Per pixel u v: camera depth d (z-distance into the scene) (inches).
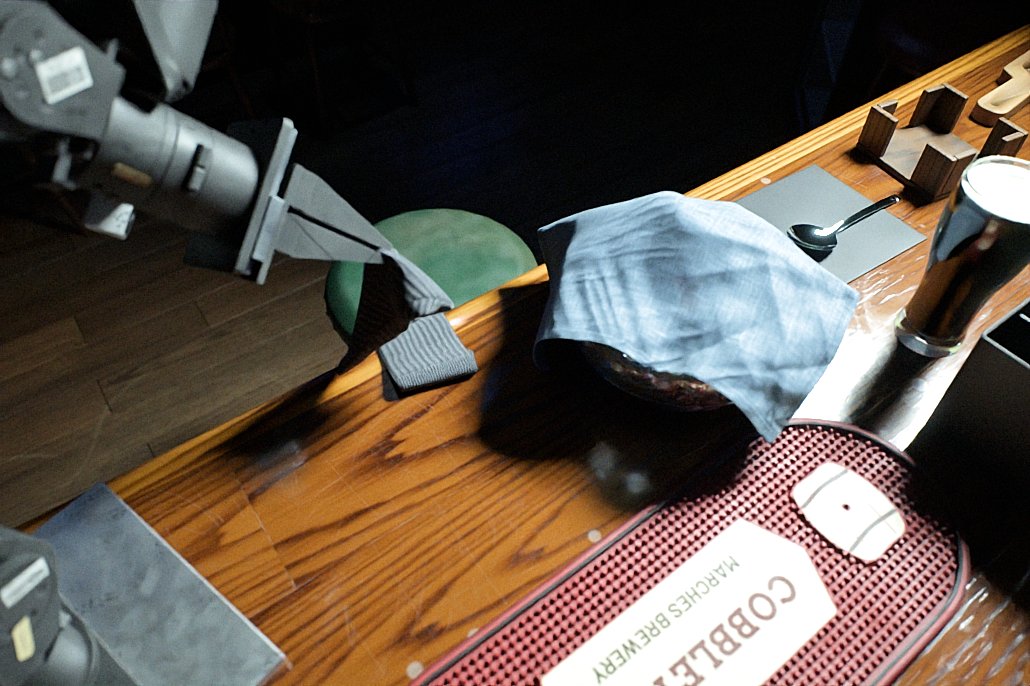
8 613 14.67
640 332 22.00
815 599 19.81
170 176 16.43
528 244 90.39
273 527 21.53
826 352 21.94
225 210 17.57
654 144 104.24
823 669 18.78
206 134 17.17
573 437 23.58
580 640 19.28
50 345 79.73
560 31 126.20
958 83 37.77
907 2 67.88
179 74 16.24
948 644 19.31
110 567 20.19
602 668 18.65
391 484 22.47
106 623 19.18
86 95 13.90
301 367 77.73
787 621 19.42
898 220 30.49
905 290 27.92
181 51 16.30
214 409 74.29
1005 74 37.20
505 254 45.10
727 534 21.06
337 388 24.88
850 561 20.57
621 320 22.14
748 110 110.03
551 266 26.41
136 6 14.77
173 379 76.67
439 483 22.49
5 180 89.03
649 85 114.66
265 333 80.86
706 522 21.46
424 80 115.64
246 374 77.10
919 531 21.27
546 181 98.64
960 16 65.71
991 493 22.24
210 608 19.45
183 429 72.57
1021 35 41.19
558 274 23.87
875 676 18.66
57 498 67.55
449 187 97.80
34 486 68.37
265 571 20.65
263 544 21.18
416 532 21.43
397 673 18.86
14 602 14.76
